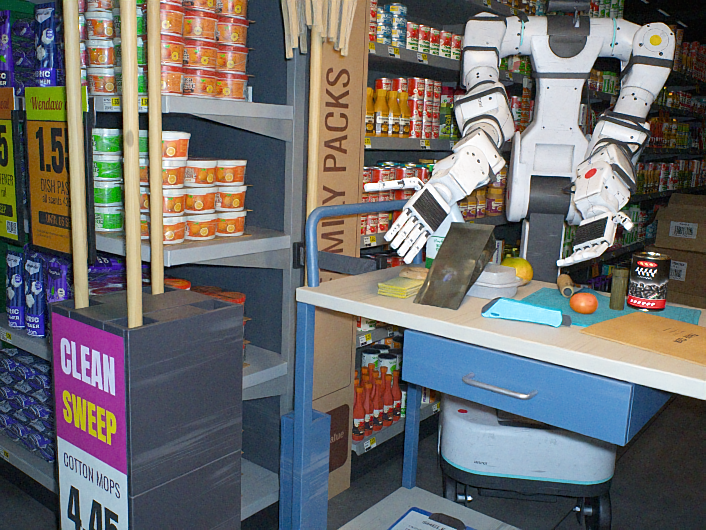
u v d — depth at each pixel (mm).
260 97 1956
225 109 1647
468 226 1482
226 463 1345
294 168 1861
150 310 1247
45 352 2009
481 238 1443
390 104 2357
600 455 1948
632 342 1150
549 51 1850
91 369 1205
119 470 1190
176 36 1563
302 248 1898
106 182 1770
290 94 1827
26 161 1832
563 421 1128
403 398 2563
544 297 1462
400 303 1376
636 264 1375
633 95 1798
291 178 1863
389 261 2569
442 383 1268
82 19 1757
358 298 1403
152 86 1323
